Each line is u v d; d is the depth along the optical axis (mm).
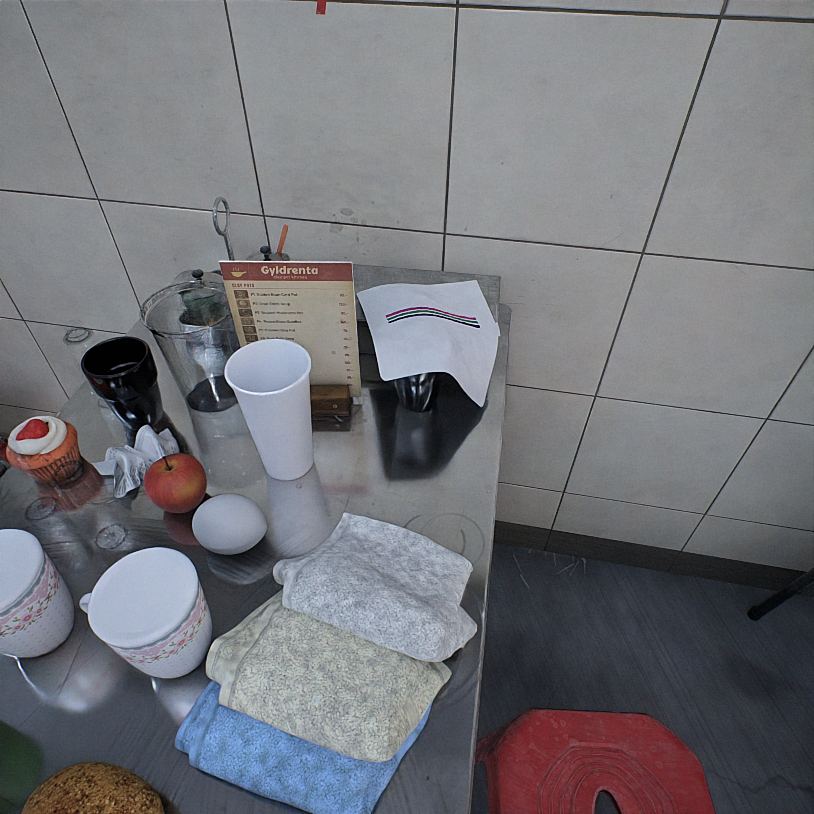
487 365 770
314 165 868
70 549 621
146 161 919
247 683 461
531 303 962
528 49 710
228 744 461
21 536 503
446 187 854
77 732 493
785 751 1143
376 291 836
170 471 622
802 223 789
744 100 703
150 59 807
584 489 1266
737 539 1282
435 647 475
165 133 879
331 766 441
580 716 778
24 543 499
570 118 755
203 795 461
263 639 494
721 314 908
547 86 734
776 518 1210
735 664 1265
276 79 793
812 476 1108
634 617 1341
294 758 447
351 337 709
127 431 747
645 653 1281
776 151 734
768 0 633
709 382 1003
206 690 504
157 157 910
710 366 979
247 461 711
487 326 795
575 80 723
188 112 850
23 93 880
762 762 1129
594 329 974
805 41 652
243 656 475
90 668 532
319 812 433
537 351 1029
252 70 791
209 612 515
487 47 717
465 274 898
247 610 573
